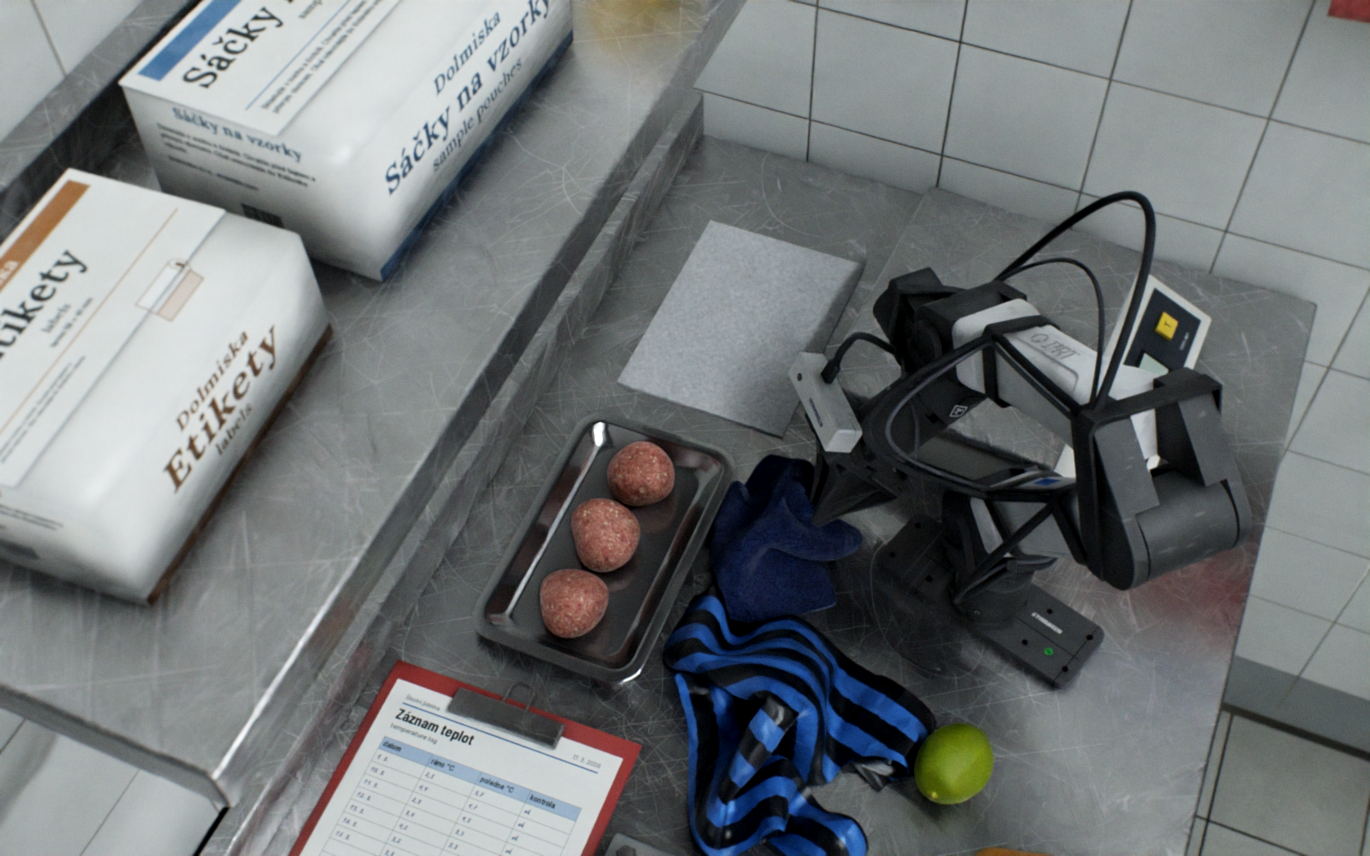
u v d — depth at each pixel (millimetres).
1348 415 1684
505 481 1426
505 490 1420
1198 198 1540
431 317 714
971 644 1312
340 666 1244
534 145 784
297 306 669
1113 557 986
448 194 758
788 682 1197
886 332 1275
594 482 1418
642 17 845
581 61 824
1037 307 1435
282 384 675
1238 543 993
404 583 1307
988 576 1221
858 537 1372
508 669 1306
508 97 782
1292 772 2157
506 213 755
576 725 1270
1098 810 1220
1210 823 2114
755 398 1475
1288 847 2092
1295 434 1741
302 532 643
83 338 618
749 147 1694
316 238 723
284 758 1196
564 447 1424
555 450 1447
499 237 745
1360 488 1763
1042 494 1080
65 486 576
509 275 729
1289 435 1745
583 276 1500
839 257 1591
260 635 613
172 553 625
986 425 1352
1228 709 2215
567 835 1212
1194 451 972
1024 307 1131
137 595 615
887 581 1352
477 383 694
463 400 686
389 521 651
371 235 702
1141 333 1446
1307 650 2039
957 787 1183
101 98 767
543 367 1461
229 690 598
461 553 1379
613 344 1525
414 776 1245
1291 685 2117
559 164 775
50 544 605
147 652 609
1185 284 1559
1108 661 1300
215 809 1186
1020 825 1213
